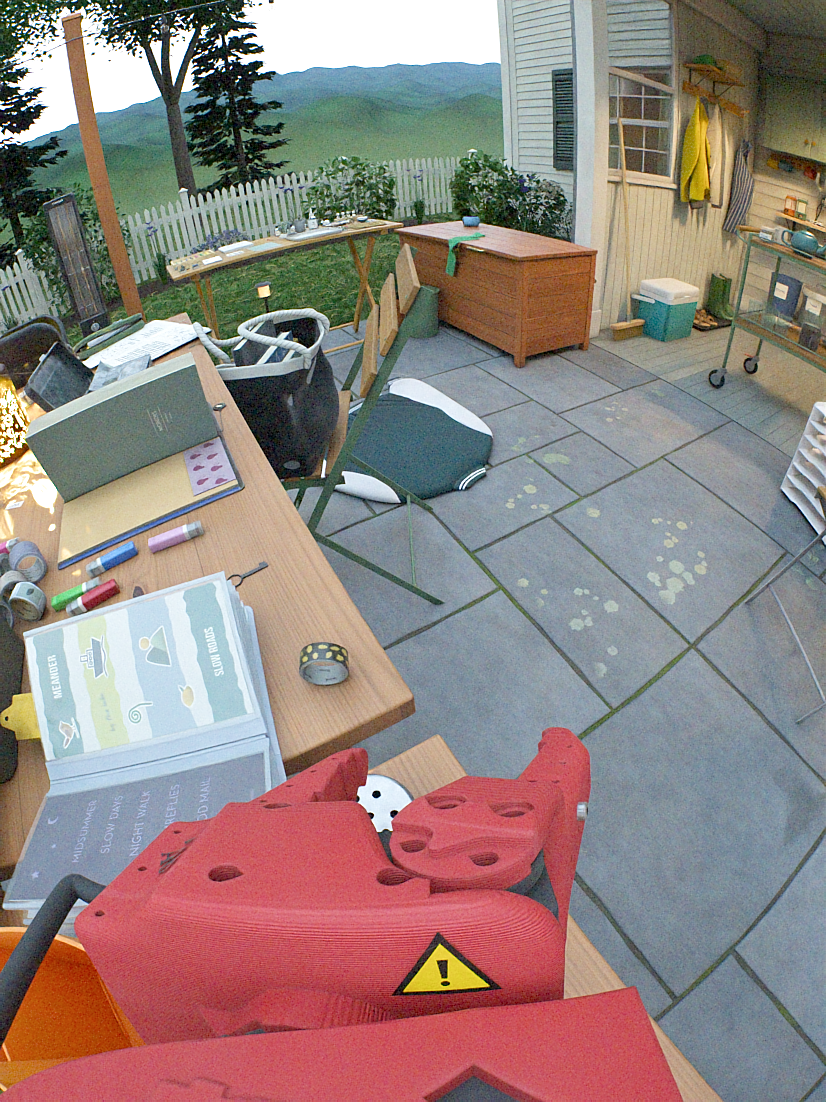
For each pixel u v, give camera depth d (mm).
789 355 2529
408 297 734
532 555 1406
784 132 1861
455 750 1006
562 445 1800
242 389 845
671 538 1407
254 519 467
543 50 3229
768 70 1727
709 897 676
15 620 387
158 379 477
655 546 1390
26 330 818
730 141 2151
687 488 1576
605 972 177
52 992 112
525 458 1752
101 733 281
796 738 879
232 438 585
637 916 685
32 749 288
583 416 1949
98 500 509
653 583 1289
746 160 2231
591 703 1052
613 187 2070
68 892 60
